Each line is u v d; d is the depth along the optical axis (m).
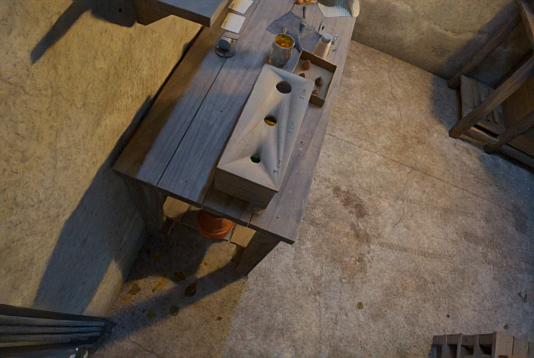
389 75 2.441
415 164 2.081
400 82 2.425
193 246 1.634
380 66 2.473
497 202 2.046
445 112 2.356
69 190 0.740
